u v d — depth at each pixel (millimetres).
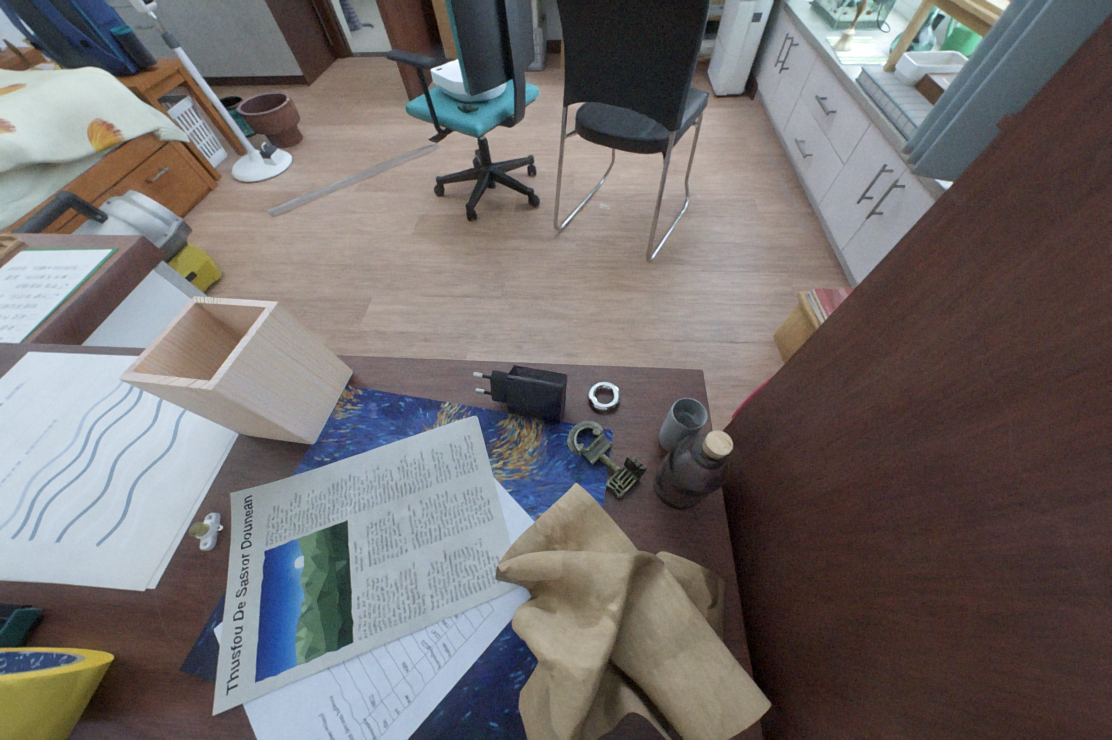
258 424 288
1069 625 91
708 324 1363
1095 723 86
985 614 110
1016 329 105
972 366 116
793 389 214
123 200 1290
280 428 288
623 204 1777
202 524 274
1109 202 87
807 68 1715
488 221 1748
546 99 2422
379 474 300
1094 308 89
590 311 1420
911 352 138
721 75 2236
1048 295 98
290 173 2051
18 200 1327
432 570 261
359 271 1595
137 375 244
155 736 223
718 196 1782
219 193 1971
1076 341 92
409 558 266
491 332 1384
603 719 202
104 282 504
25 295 482
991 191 113
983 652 110
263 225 1801
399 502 287
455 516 280
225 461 316
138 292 551
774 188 1799
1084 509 89
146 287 561
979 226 116
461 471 299
